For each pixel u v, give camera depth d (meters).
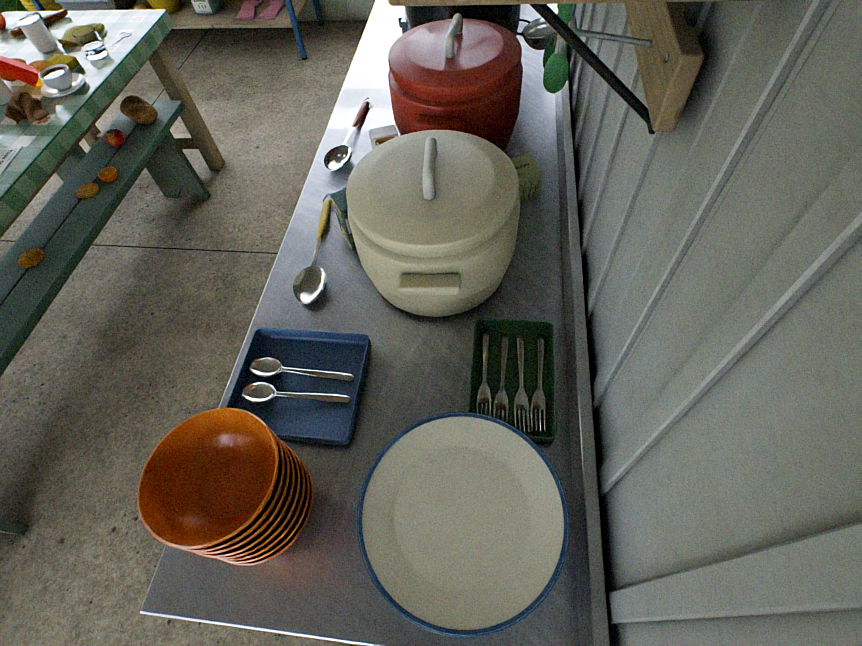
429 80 0.939
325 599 0.646
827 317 0.241
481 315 0.886
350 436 0.756
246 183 2.534
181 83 2.242
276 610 0.642
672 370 0.436
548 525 0.547
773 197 0.295
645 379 0.507
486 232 0.715
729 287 0.342
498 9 1.209
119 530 1.586
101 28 1.950
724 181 0.356
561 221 0.986
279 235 2.303
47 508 1.642
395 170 0.779
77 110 1.650
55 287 1.636
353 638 0.619
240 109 2.927
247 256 2.240
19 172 1.469
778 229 0.287
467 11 1.189
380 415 0.789
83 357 1.980
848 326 0.227
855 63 0.233
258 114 2.885
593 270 0.797
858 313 0.221
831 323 0.238
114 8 3.178
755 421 0.299
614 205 0.684
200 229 2.361
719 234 0.362
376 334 0.878
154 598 0.660
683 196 0.435
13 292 1.613
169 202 2.488
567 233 0.897
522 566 0.528
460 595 0.517
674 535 0.409
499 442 0.605
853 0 0.237
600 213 0.771
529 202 1.043
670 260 0.438
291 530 0.655
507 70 0.948
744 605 0.285
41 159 1.529
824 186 0.249
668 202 0.475
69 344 2.022
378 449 0.757
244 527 0.506
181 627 1.420
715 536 0.339
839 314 0.233
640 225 0.557
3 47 1.943
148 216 2.438
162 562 0.685
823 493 0.236
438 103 0.961
